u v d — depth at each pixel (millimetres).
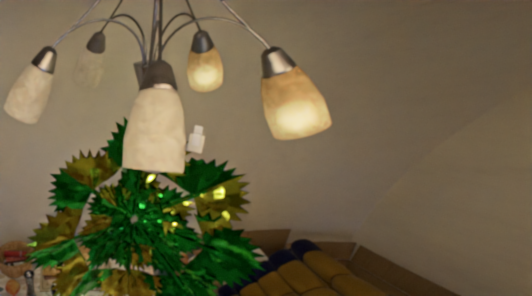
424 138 1637
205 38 576
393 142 1647
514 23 1437
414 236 1745
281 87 397
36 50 1454
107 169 567
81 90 1538
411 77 1505
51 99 1560
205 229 550
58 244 594
